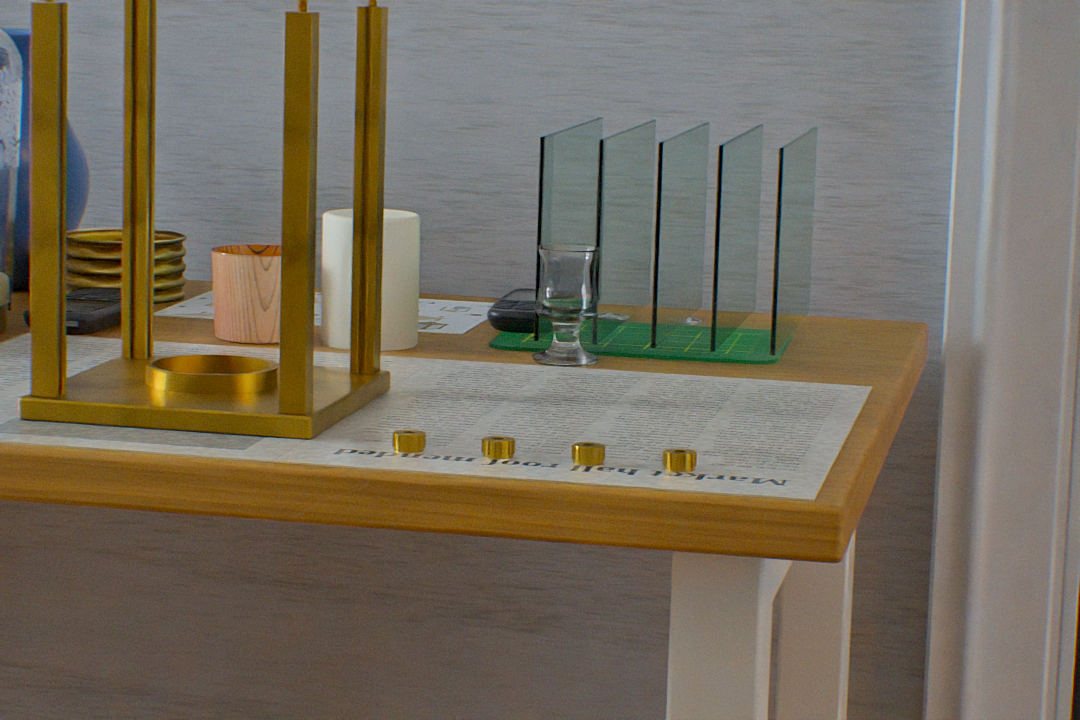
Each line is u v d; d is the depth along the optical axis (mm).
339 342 1641
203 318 1750
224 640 2010
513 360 1618
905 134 1854
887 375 1605
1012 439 1854
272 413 1347
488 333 1723
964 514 1863
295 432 1343
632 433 1388
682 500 1244
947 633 1878
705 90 1877
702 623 1292
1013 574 1869
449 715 1983
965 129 1824
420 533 1967
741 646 1290
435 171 1925
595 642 1952
